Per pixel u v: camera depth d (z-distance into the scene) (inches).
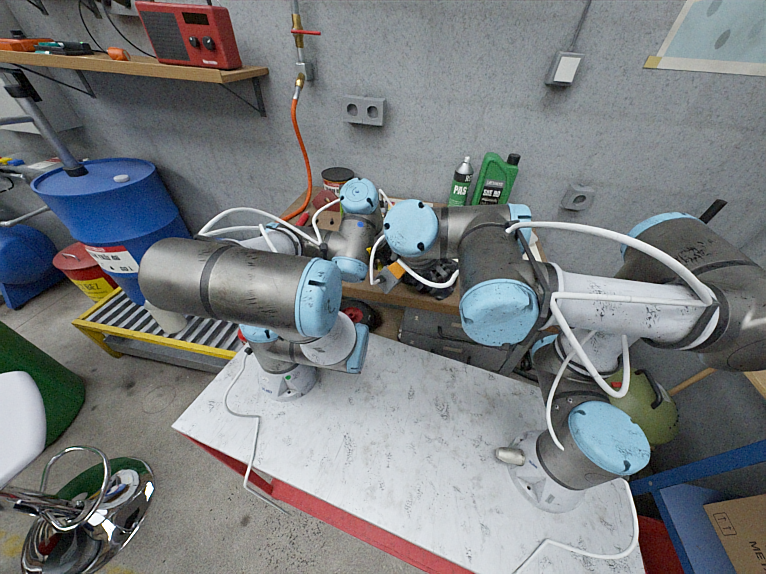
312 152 43.42
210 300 9.20
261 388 21.99
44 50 34.10
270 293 8.87
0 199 65.40
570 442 14.55
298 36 31.91
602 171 37.58
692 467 26.41
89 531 37.76
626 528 17.57
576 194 38.39
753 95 29.81
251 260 9.29
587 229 7.45
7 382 29.12
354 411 22.01
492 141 37.64
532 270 8.92
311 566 37.73
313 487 18.26
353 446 20.17
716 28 27.08
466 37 31.04
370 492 18.23
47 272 66.64
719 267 9.46
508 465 19.57
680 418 45.33
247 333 17.21
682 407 45.33
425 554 34.90
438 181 42.79
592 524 17.63
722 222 39.06
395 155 41.34
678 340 8.95
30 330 62.37
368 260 17.59
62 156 41.16
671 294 8.76
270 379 20.84
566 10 28.22
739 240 40.28
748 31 26.82
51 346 59.75
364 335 18.11
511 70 32.24
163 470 44.71
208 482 43.90
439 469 19.41
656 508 44.55
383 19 31.32
